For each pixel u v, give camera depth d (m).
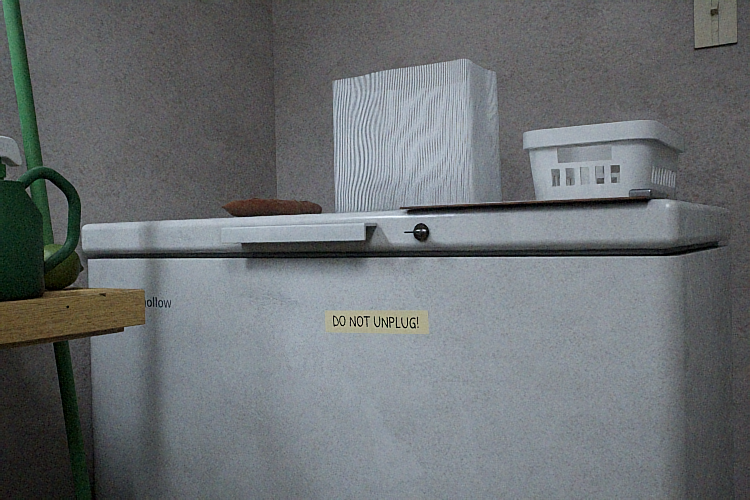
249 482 1.170
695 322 0.918
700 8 1.341
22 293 0.863
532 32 1.514
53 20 1.344
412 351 1.007
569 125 1.479
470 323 0.960
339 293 1.068
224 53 1.722
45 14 1.330
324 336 1.085
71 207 0.988
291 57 1.843
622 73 1.422
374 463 1.045
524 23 1.523
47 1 1.334
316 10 1.799
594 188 1.091
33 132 1.099
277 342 1.132
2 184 0.864
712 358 1.042
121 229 1.308
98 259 1.349
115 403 1.335
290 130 1.851
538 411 0.915
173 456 1.259
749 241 1.314
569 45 1.475
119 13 1.469
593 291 0.875
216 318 1.198
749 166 1.311
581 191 1.102
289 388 1.122
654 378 0.842
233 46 1.748
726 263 1.189
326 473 1.089
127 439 1.320
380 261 1.030
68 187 0.979
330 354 1.080
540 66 1.507
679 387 0.842
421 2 1.647
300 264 1.104
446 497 0.986
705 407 0.981
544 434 0.912
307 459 1.107
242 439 1.175
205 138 1.667
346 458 1.070
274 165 1.872
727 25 1.319
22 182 0.894
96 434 1.365
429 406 0.996
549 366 0.906
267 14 1.855
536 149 1.131
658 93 1.389
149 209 1.528
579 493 0.891
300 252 1.129
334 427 1.080
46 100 1.330
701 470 0.947
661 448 0.841
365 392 1.049
